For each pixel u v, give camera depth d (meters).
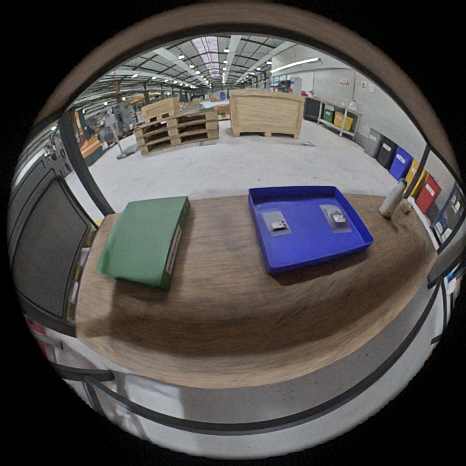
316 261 0.340
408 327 0.231
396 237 0.393
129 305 0.292
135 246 0.355
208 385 0.181
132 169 1.358
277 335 0.260
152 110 1.333
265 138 1.696
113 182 1.226
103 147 3.613
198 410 0.204
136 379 0.252
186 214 0.482
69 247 0.403
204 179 1.044
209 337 0.262
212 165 1.187
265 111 1.461
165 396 0.229
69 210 0.406
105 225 0.485
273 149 1.421
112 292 0.308
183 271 0.366
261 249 0.403
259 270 0.365
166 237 0.373
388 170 1.548
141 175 1.208
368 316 0.240
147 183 1.087
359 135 2.164
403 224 0.440
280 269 0.334
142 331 0.253
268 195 0.533
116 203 0.952
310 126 2.727
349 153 1.649
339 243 0.397
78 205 0.458
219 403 0.240
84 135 1.712
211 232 0.445
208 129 1.565
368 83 0.896
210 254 0.398
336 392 0.193
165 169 1.219
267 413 0.195
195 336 0.261
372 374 0.120
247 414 0.198
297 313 0.288
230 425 0.105
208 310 0.303
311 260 0.322
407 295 0.224
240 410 0.216
